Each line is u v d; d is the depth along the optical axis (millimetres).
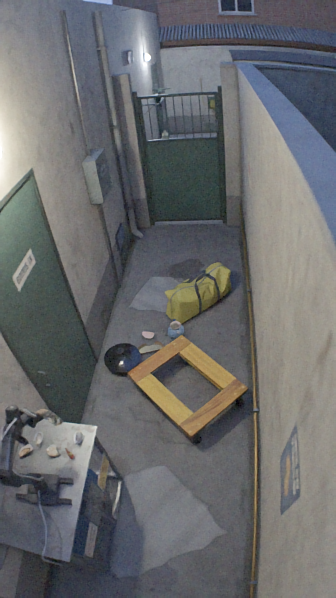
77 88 2695
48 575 2012
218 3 6663
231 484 2550
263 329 2435
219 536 2239
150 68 5981
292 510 1103
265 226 2228
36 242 2340
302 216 1162
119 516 2421
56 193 2598
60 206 2685
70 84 2625
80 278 3148
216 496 2490
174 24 7232
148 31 5656
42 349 2431
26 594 1647
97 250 3587
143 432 2971
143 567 2093
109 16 3358
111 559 2148
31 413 1678
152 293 4234
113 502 2346
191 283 3900
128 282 4421
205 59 7045
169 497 2520
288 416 1391
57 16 2125
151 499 2517
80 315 3137
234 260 4538
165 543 2235
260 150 2225
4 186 1882
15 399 2018
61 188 2681
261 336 2558
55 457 1924
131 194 4902
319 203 900
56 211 2619
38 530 1577
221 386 2966
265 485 1883
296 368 1289
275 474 1578
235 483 2552
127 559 2147
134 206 5035
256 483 2153
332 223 825
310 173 1042
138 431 2982
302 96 3655
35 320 2340
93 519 1887
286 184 1415
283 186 1490
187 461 2739
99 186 3222
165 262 4636
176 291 3712
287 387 1457
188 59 7084
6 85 1713
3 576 1481
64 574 2038
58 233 2674
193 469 2682
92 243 3439
